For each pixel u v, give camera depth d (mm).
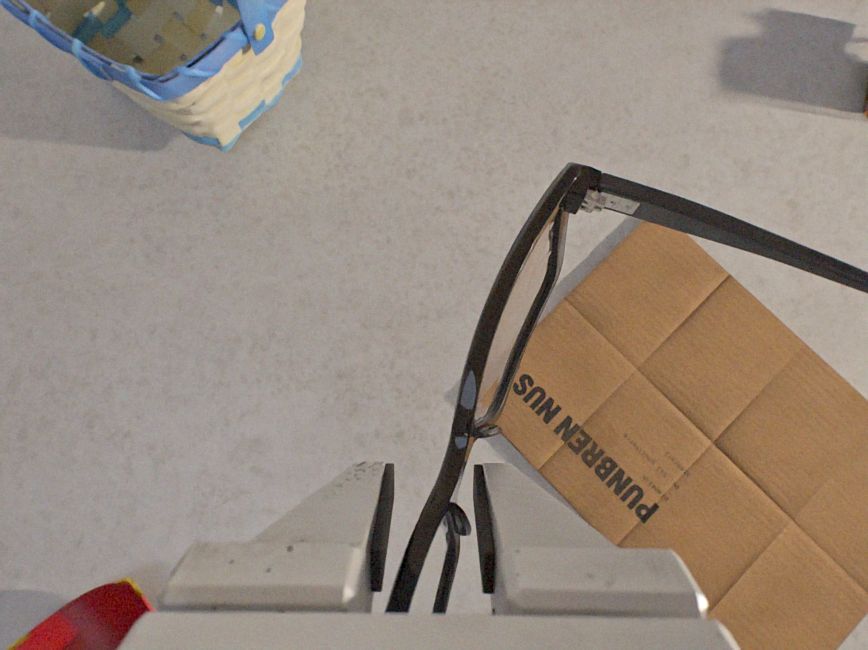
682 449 448
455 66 503
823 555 437
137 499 439
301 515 107
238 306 465
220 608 79
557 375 456
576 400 453
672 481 444
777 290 475
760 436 451
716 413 453
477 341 125
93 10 475
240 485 442
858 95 504
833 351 467
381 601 430
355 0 512
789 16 516
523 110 497
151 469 443
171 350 458
